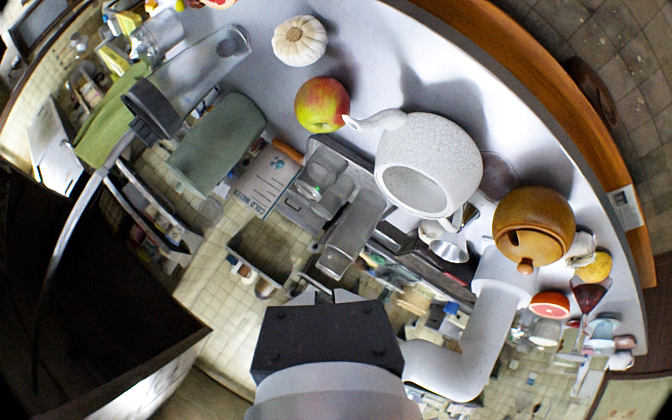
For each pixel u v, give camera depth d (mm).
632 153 552
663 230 481
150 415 535
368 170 394
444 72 197
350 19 199
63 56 929
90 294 908
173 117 234
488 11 307
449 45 170
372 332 104
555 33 540
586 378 723
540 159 198
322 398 59
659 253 553
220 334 1561
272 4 219
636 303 174
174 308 1075
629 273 170
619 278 195
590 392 586
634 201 296
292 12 220
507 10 615
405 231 556
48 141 792
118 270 1036
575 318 379
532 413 949
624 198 324
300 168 526
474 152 211
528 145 197
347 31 214
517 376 1426
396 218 525
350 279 1922
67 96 1217
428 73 208
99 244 1036
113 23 916
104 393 210
